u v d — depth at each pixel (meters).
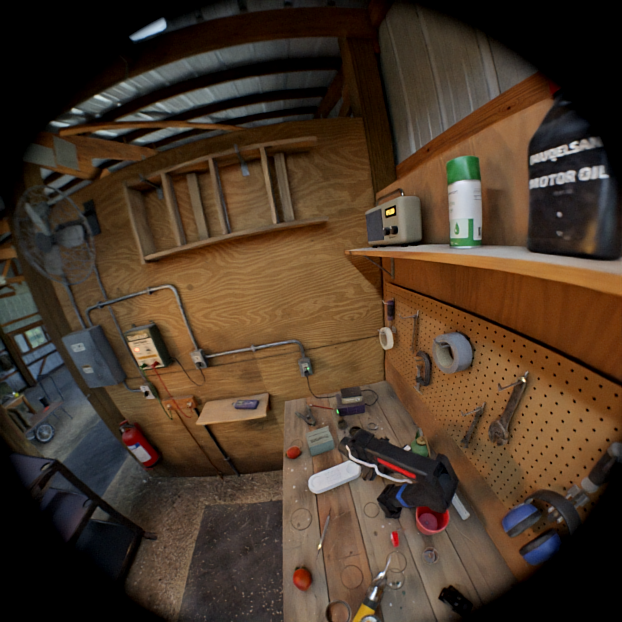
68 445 1.796
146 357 1.000
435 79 0.484
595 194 0.110
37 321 4.079
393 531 0.476
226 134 0.748
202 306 1.024
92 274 0.871
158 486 1.436
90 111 0.798
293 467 0.802
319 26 0.551
